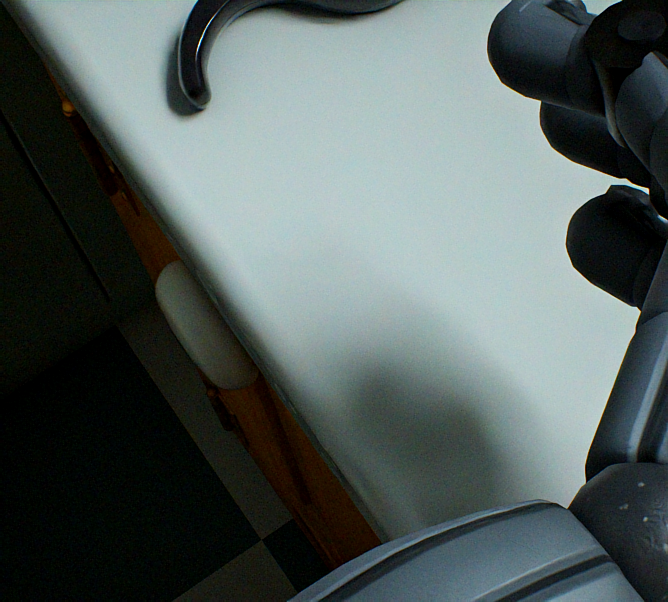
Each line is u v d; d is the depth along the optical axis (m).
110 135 0.247
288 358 0.231
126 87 0.247
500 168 0.238
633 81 0.157
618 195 0.193
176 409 1.067
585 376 0.227
